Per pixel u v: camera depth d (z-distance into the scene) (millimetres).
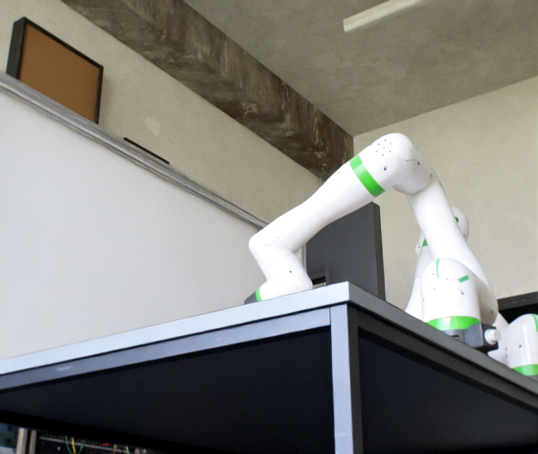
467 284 1905
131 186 2946
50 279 2529
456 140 5364
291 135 5254
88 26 4142
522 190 4973
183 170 4524
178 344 1545
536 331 2339
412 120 5622
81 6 4047
